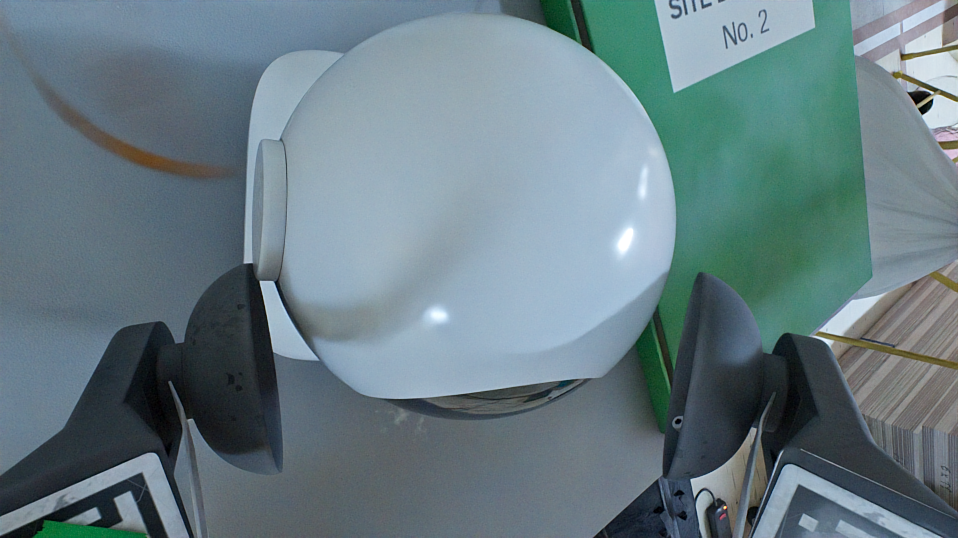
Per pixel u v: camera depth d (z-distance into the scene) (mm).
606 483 275
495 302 71
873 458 60
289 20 166
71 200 144
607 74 84
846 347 1936
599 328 79
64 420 151
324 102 79
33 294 143
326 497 196
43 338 146
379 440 204
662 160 87
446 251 69
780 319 303
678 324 256
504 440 236
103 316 152
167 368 83
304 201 76
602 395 264
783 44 267
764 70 262
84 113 143
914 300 2076
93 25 141
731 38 246
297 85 122
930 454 1559
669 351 257
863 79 528
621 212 75
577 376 85
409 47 77
